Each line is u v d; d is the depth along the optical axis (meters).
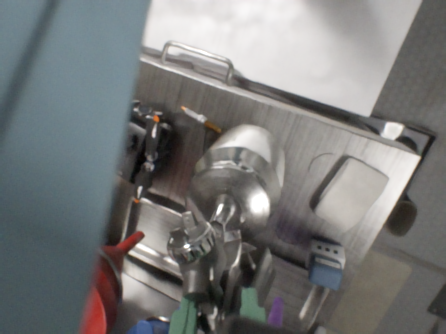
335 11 0.483
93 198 0.052
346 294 1.508
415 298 1.414
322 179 0.467
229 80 0.526
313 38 0.501
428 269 1.365
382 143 0.430
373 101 0.498
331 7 0.483
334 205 0.451
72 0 0.053
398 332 1.478
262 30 0.522
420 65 1.188
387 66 0.480
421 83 1.202
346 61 0.495
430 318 1.416
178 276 0.568
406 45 1.186
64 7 0.051
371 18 0.471
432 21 1.144
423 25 1.155
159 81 0.508
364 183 0.428
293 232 0.502
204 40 0.555
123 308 0.487
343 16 0.481
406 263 1.387
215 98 0.486
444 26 1.137
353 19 0.478
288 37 0.512
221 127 0.495
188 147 0.522
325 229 0.485
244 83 1.366
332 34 0.492
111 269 0.386
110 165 0.057
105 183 0.055
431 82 1.191
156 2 0.565
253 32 0.527
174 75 0.497
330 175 0.462
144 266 0.586
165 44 0.543
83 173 0.051
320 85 0.515
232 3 0.526
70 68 0.051
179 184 0.545
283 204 0.495
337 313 1.548
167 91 0.508
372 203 0.434
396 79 1.224
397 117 1.255
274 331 0.077
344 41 0.489
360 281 1.471
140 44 0.072
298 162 0.472
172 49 0.577
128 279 0.546
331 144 0.451
